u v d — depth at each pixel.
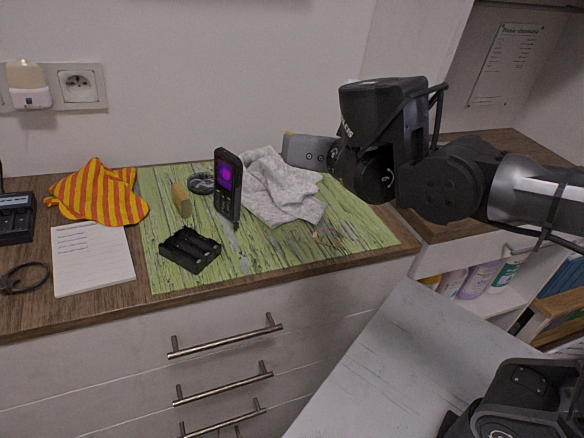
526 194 0.282
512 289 1.250
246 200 0.742
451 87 0.987
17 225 0.614
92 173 0.706
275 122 0.868
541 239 0.274
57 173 0.753
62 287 0.542
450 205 0.314
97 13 0.621
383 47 0.780
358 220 0.753
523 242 0.889
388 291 0.794
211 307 0.612
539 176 0.284
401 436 0.476
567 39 1.001
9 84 0.610
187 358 0.675
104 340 0.568
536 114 1.103
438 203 0.320
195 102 0.771
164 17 0.659
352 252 0.680
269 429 1.015
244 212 0.728
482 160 0.304
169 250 0.625
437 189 0.316
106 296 0.548
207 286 0.585
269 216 0.709
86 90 0.690
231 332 0.676
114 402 0.675
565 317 1.515
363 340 0.576
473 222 0.766
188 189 0.760
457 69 0.958
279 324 0.661
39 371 0.557
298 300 0.692
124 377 0.642
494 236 0.819
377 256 0.691
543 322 1.257
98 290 0.555
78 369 0.586
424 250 0.758
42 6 0.590
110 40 0.651
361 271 0.709
